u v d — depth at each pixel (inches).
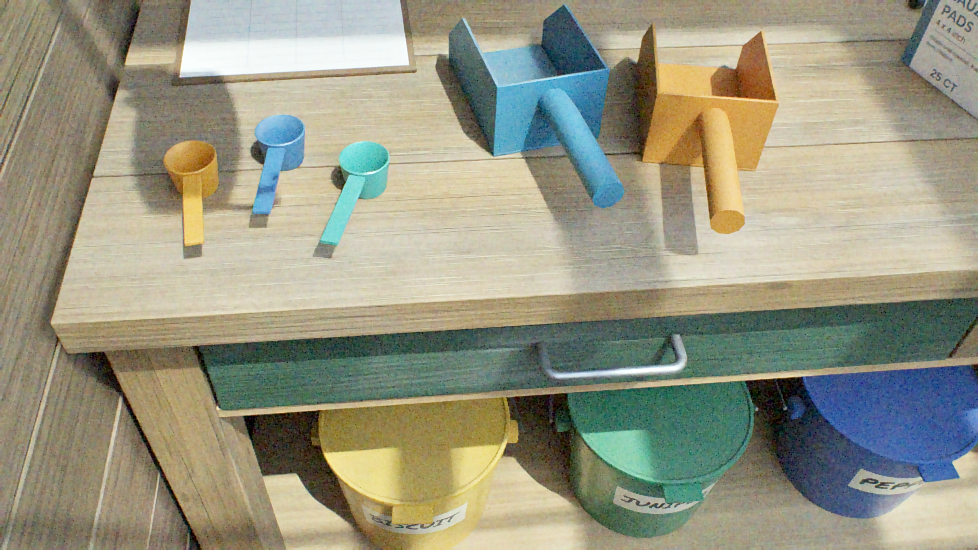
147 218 27.65
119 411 31.55
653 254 27.35
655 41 29.96
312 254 26.87
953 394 47.75
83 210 27.80
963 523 51.62
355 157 28.74
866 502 49.58
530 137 30.01
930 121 32.34
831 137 31.52
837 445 46.90
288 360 29.17
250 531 38.09
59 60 27.79
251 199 28.38
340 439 44.62
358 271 26.47
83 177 29.32
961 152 31.18
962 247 28.01
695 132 29.07
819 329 31.06
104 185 28.59
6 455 22.65
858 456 46.28
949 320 31.50
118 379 28.99
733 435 45.55
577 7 36.68
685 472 44.02
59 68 27.75
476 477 43.42
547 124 29.80
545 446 54.13
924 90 33.62
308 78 32.82
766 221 28.50
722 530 50.82
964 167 30.64
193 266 26.38
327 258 26.78
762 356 31.98
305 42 34.01
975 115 32.49
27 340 24.29
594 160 26.17
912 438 45.80
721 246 27.68
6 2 24.12
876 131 31.84
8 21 24.18
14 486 23.00
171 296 25.58
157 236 27.15
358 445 44.42
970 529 51.38
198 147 28.39
